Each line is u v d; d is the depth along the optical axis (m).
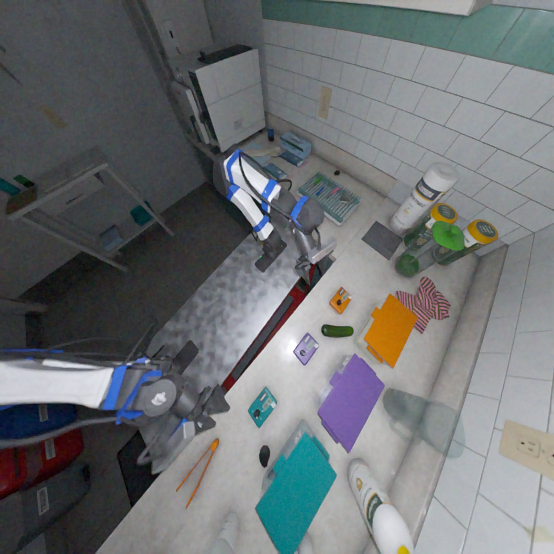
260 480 0.437
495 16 0.377
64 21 0.904
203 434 0.484
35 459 0.918
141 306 1.618
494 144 0.498
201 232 1.994
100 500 1.033
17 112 0.952
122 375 0.269
